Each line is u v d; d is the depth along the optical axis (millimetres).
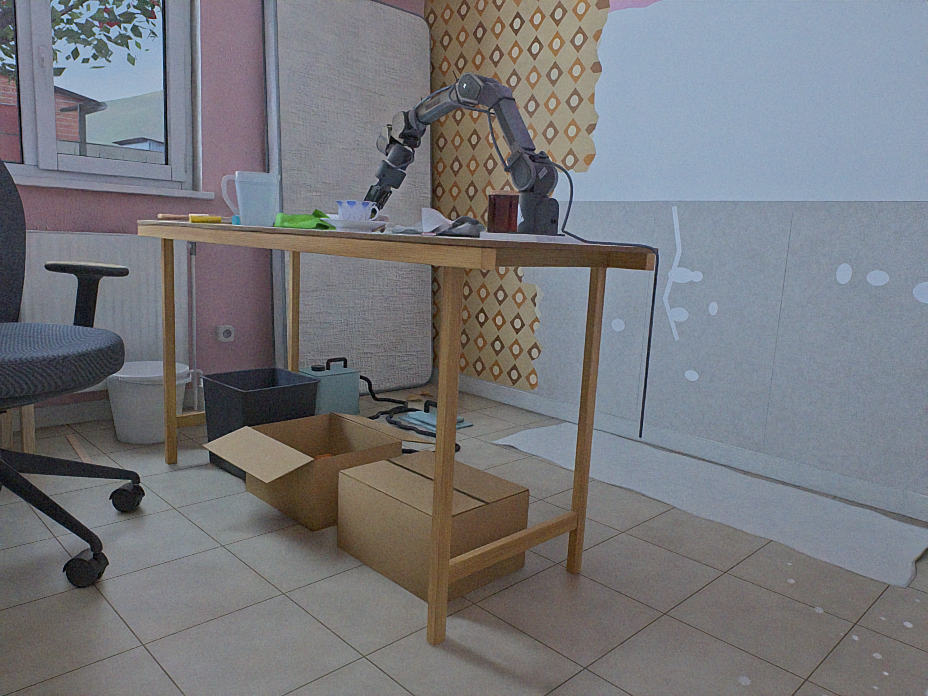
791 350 2388
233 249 3043
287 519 1907
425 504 1538
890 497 2198
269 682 1223
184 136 2883
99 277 1795
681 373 2692
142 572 1580
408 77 3397
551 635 1414
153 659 1270
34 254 2435
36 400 1468
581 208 2968
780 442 2439
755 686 1284
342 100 3143
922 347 2110
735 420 2551
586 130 2918
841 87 2214
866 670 1351
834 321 2282
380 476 1699
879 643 1448
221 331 3019
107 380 2444
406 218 3464
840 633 1479
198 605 1457
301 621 1417
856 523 2080
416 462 1817
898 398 2166
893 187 2132
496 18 3227
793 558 1830
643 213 2757
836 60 2218
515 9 3142
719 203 2531
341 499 1725
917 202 2090
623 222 2826
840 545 1919
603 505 2129
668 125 2651
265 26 2950
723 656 1373
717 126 2514
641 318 2800
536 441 2761
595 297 1568
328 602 1495
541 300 3166
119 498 1888
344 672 1262
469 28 3355
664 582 1662
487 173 3344
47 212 2521
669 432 2742
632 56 2738
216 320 3038
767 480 2442
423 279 3573
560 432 2890
